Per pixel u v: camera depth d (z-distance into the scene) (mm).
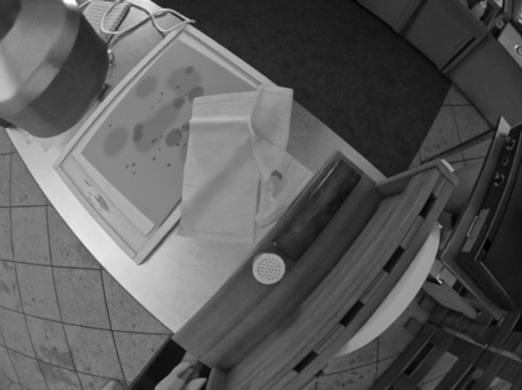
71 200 794
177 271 752
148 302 733
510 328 712
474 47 1347
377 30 1883
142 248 737
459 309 899
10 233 1627
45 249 1608
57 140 834
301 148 814
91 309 1530
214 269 753
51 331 1480
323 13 1911
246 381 447
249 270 726
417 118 1741
